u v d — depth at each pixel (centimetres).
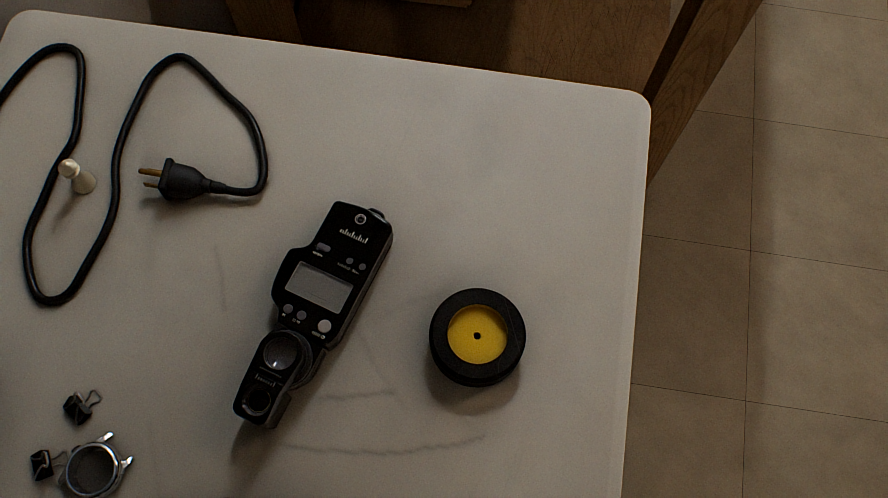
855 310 151.2
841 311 151.2
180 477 56.0
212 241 62.1
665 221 157.3
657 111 121.4
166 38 68.4
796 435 143.2
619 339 59.5
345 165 64.3
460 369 56.1
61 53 67.9
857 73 169.2
